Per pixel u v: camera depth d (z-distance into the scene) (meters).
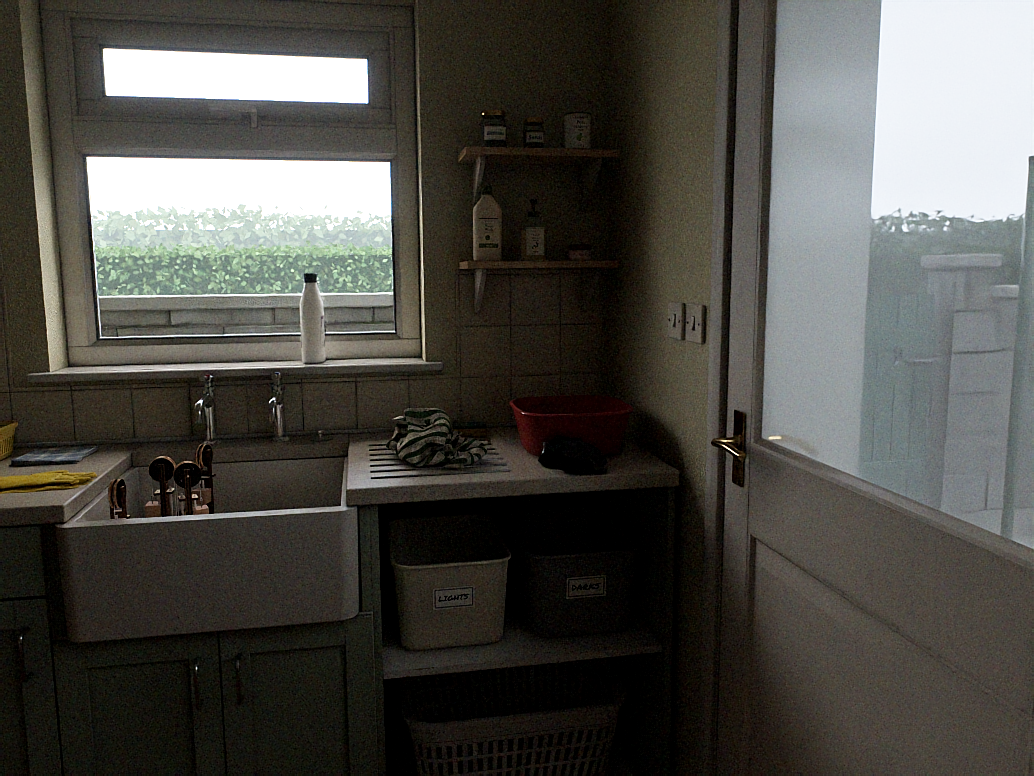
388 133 2.353
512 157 2.151
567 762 2.036
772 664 1.502
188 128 2.251
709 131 1.681
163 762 1.724
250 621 1.684
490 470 1.842
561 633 1.972
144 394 2.187
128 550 1.617
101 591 1.619
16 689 1.648
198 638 1.696
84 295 2.257
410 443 1.894
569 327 2.384
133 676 1.689
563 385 2.404
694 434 1.808
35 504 1.611
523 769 2.017
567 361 2.397
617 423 1.972
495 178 2.294
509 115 2.278
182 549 1.636
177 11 2.207
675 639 1.960
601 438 1.969
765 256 1.493
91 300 2.280
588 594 1.965
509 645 1.941
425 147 2.246
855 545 1.228
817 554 1.333
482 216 2.179
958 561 1.015
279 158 2.325
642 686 2.096
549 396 2.212
